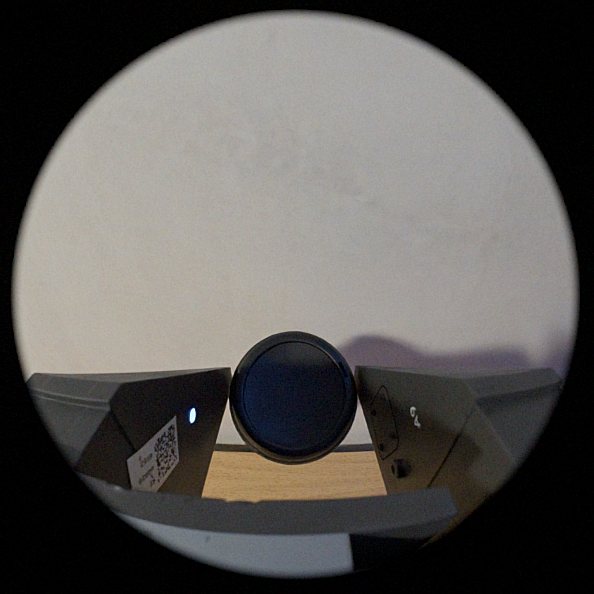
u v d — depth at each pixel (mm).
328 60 108
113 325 204
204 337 212
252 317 200
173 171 137
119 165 133
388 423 84
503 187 142
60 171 131
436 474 52
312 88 116
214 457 289
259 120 124
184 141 128
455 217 155
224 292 186
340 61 108
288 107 121
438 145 130
